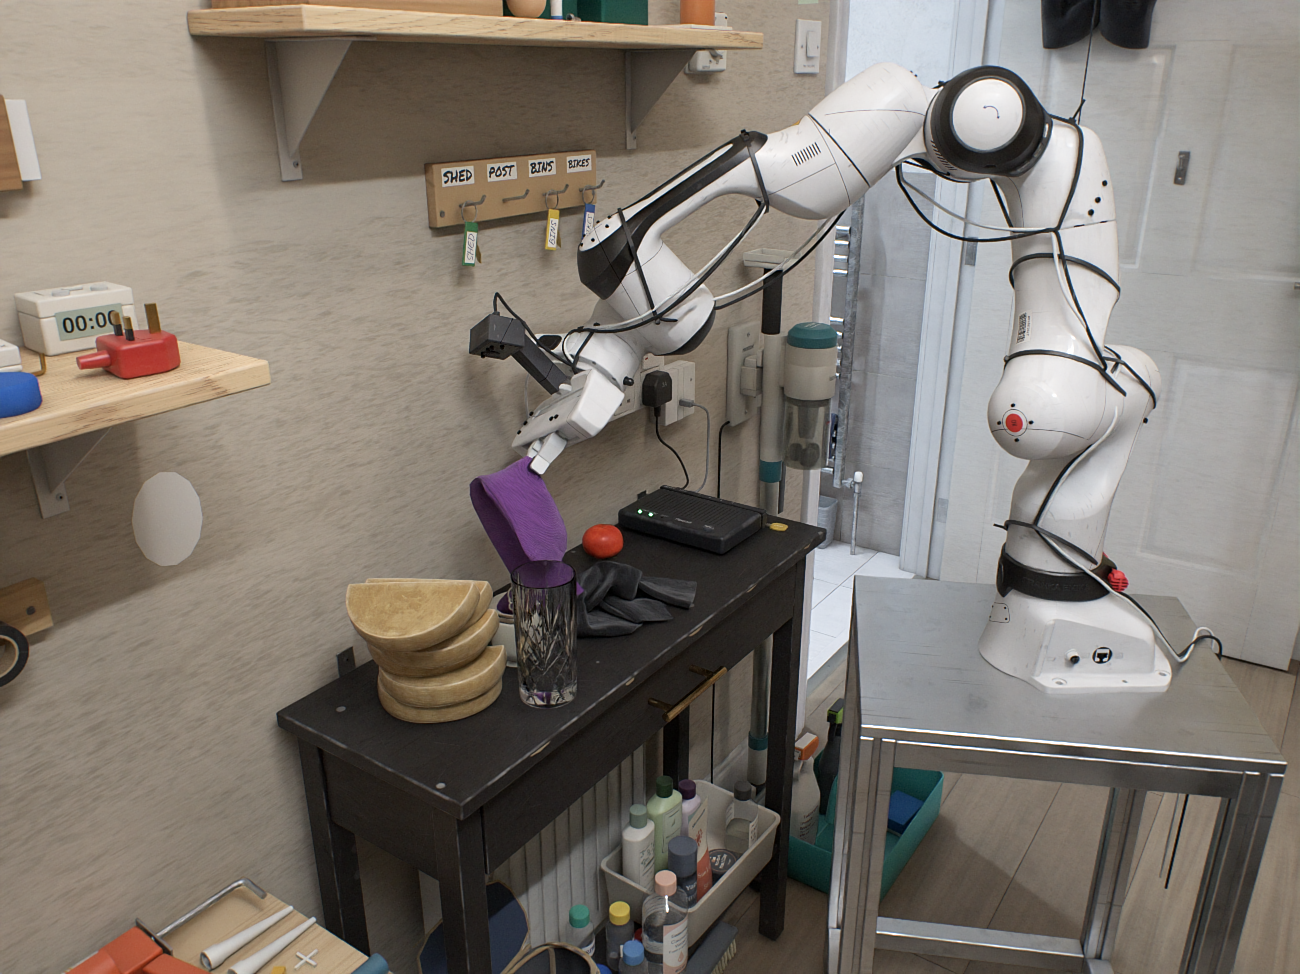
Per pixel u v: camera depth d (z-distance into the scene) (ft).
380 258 3.798
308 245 3.532
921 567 10.642
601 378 3.917
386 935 4.628
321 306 3.629
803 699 8.051
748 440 6.486
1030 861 6.820
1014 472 9.691
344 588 3.992
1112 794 5.207
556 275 4.633
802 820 6.736
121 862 3.440
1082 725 3.871
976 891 6.570
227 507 3.487
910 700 4.026
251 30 2.883
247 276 3.366
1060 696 4.052
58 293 2.713
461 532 4.474
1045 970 5.990
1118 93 8.274
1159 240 8.442
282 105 3.331
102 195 2.935
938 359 9.905
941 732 3.834
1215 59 7.859
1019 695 4.058
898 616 4.651
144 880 3.528
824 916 6.375
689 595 4.580
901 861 6.665
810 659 9.178
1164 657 4.263
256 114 3.272
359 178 3.647
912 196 9.879
